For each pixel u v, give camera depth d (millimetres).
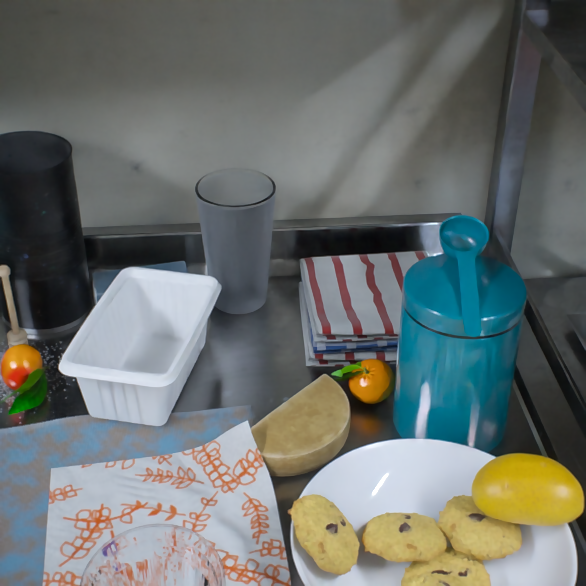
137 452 974
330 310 1102
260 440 948
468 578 819
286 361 1094
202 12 1079
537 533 865
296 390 1054
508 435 1002
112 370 950
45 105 1120
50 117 1129
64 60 1094
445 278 920
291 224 1218
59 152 1102
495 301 894
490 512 838
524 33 1078
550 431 1067
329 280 1151
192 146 1165
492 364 909
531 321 1094
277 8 1084
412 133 1183
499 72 1151
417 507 909
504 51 1138
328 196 1220
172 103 1133
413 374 937
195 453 967
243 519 903
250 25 1091
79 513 909
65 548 876
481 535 837
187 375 1055
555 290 1286
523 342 1194
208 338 1127
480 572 828
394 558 822
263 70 1121
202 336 1089
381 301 1119
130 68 1105
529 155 1216
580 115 1193
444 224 945
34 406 1026
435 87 1153
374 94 1151
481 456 913
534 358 1169
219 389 1054
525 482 827
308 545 808
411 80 1146
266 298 1194
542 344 1061
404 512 904
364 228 1222
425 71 1141
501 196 1202
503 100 1154
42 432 996
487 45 1132
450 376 912
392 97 1155
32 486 938
